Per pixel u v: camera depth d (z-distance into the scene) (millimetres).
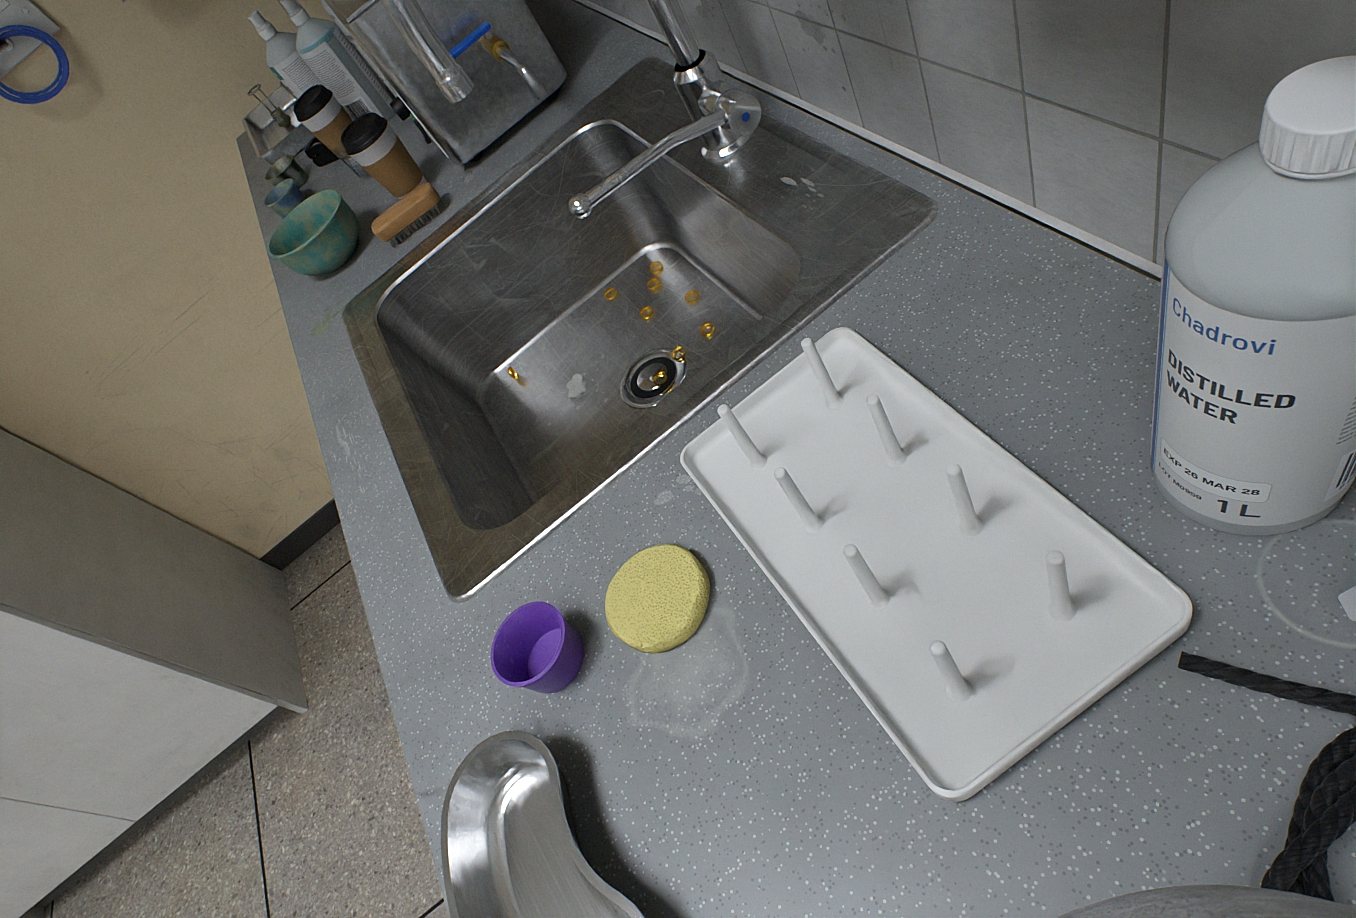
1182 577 399
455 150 984
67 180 1503
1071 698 389
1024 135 515
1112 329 490
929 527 470
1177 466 384
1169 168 431
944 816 391
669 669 503
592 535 592
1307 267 260
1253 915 76
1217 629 381
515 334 1052
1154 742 368
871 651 447
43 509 1633
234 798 1877
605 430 912
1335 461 337
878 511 491
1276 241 265
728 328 909
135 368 1763
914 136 631
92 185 1526
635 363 948
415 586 649
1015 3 443
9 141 1429
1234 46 351
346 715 1856
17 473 1641
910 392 526
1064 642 404
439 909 1486
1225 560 395
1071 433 466
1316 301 264
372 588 672
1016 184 559
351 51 1169
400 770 1700
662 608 510
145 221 1604
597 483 613
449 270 962
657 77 918
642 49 978
